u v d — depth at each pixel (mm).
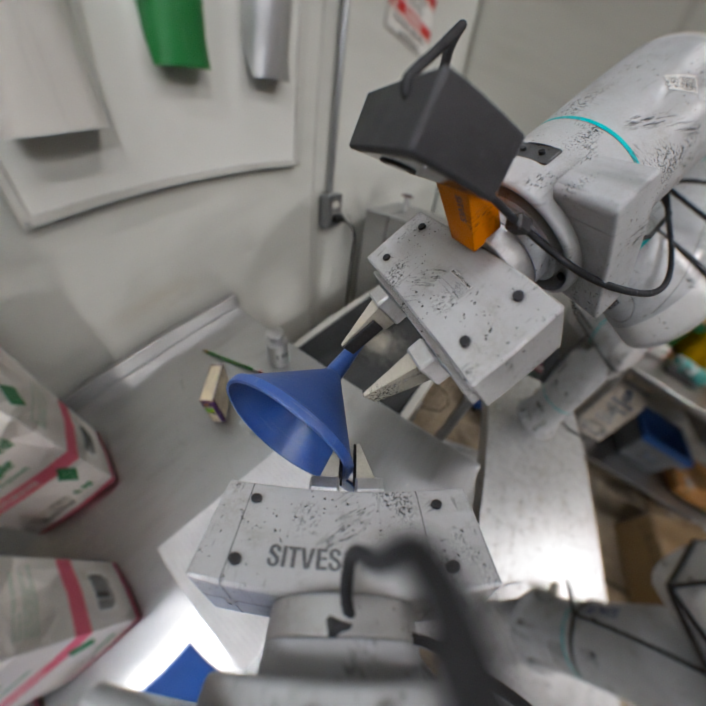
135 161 302
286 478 382
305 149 602
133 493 309
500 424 675
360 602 66
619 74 78
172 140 331
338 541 98
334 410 167
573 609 241
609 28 523
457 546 93
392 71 637
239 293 702
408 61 655
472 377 110
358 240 1081
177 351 546
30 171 191
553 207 97
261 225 640
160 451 372
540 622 274
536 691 226
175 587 232
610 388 843
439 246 156
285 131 504
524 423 673
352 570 66
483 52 853
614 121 78
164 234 434
